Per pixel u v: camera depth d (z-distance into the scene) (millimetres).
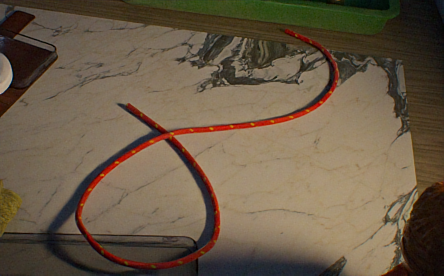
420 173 696
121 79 746
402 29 861
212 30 825
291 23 839
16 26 789
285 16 832
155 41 796
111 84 739
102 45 782
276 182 666
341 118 736
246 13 834
